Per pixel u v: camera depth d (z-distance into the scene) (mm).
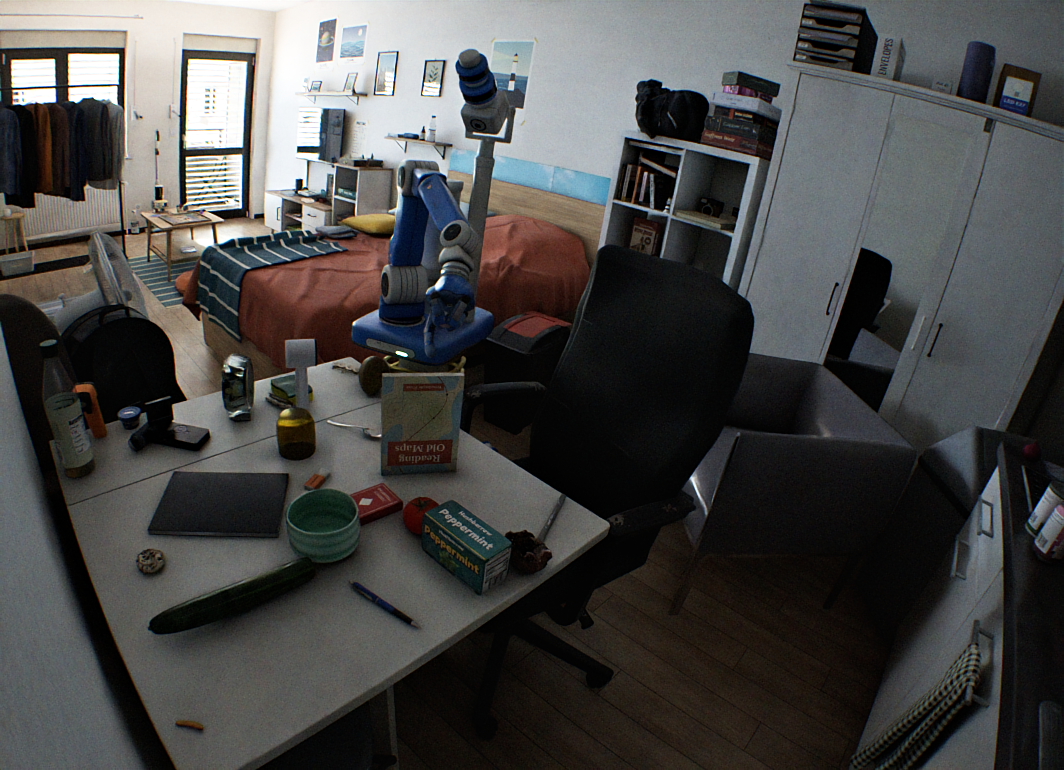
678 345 1256
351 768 788
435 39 3836
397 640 729
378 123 4521
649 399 1320
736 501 1586
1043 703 528
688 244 2926
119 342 1185
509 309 2948
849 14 1672
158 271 4125
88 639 599
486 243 3275
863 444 1555
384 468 1050
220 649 643
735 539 1659
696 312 1210
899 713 1060
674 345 1266
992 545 1050
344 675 659
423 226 1461
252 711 578
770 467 1539
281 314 2208
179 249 4210
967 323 1795
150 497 860
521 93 3489
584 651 1638
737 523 1627
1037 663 594
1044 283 1565
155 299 3575
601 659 1618
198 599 654
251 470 990
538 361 2623
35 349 926
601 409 1406
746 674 1619
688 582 1749
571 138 3353
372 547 882
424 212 1433
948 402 1914
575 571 1250
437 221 1203
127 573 705
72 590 669
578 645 1656
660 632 1747
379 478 1047
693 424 1221
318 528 877
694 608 1864
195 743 519
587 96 3189
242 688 602
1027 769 446
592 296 1473
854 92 1817
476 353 2928
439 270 1642
